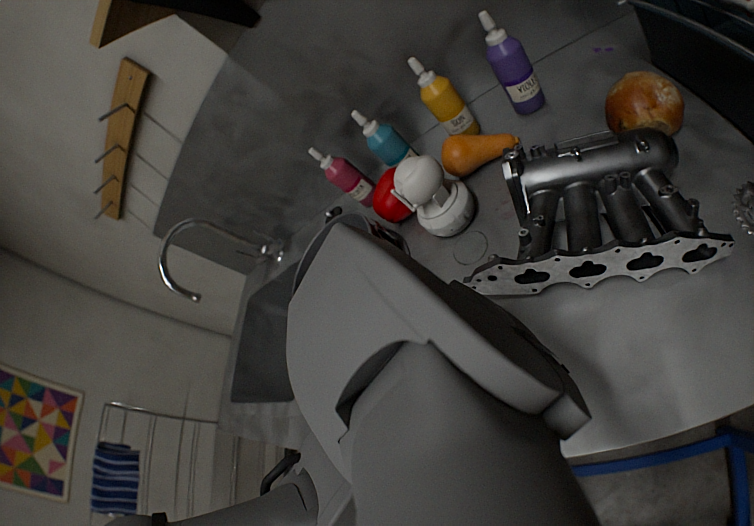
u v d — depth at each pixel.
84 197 0.570
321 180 0.644
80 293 1.021
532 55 0.388
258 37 0.349
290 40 0.363
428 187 0.308
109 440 0.877
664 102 0.184
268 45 0.364
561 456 0.053
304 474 0.171
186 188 0.615
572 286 0.246
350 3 0.322
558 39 0.354
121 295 1.160
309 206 0.719
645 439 0.148
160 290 1.118
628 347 0.189
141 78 0.344
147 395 1.151
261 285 0.845
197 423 1.310
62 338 0.868
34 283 0.801
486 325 0.083
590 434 0.181
